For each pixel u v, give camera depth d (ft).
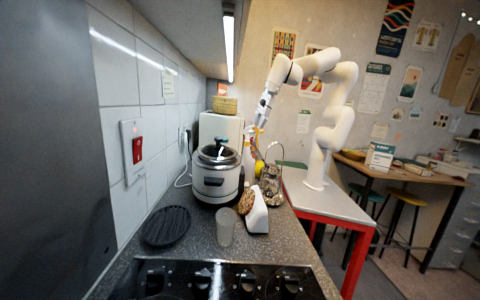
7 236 0.547
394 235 5.814
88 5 0.794
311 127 4.918
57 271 0.721
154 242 1.196
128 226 1.241
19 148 0.563
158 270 0.956
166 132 1.869
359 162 4.449
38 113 0.613
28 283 0.615
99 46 0.872
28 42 0.570
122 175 1.131
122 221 1.164
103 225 0.979
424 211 4.984
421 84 4.768
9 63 0.525
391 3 4.199
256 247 1.329
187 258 1.140
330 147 2.333
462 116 5.087
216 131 2.975
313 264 1.246
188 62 2.588
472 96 4.907
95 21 0.838
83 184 0.824
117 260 1.089
